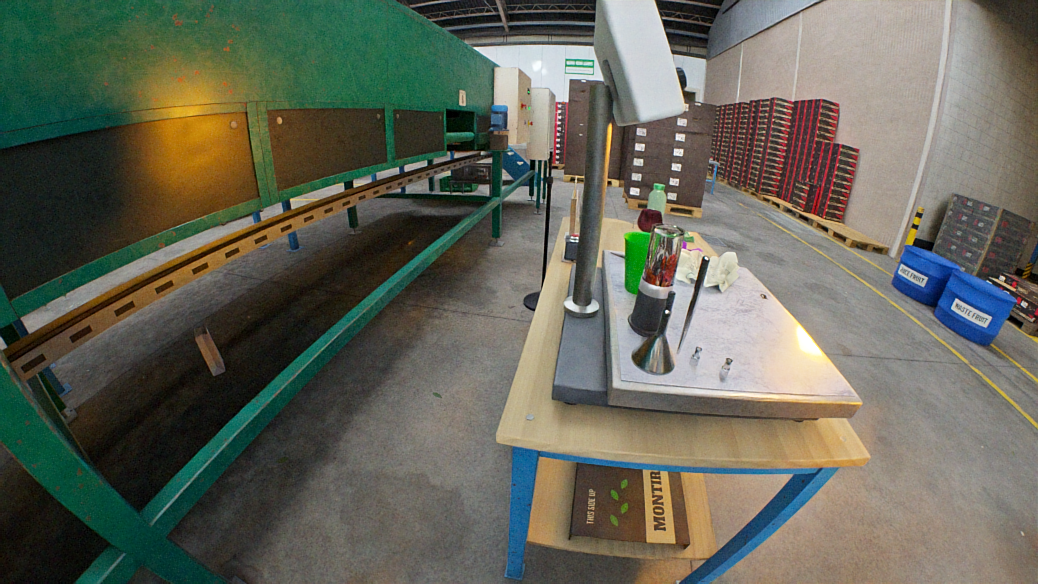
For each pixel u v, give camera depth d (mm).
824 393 342
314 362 930
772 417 394
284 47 618
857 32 3833
